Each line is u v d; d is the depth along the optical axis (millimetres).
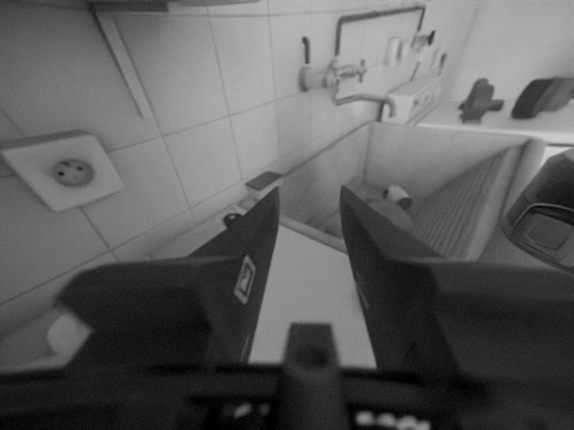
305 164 791
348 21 742
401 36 1015
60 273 407
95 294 54
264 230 99
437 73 1729
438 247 604
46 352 360
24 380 68
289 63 632
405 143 1031
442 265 52
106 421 62
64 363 301
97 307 57
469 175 900
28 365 302
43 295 403
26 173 316
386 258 72
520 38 1859
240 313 82
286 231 529
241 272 78
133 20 376
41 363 301
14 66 315
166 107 439
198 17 439
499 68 1966
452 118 1062
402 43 1029
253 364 64
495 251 206
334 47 755
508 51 1909
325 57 737
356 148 1035
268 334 352
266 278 109
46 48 327
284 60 616
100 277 54
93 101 368
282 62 613
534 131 887
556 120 938
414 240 80
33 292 393
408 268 60
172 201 503
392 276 69
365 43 885
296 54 641
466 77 2079
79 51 346
